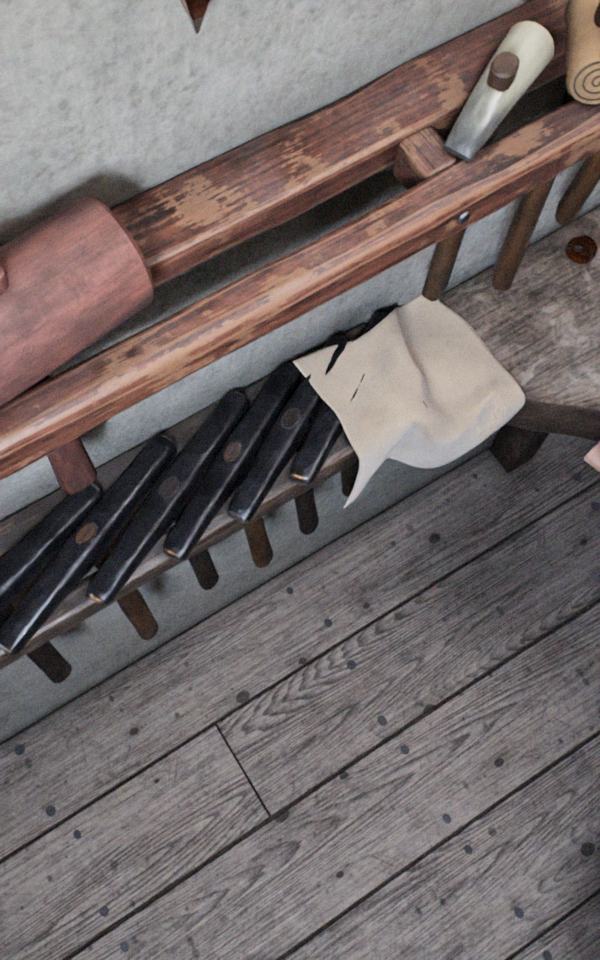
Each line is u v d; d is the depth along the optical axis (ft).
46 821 5.739
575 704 6.034
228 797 5.796
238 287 2.363
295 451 3.577
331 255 2.401
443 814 5.776
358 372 3.616
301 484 3.582
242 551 5.475
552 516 6.511
